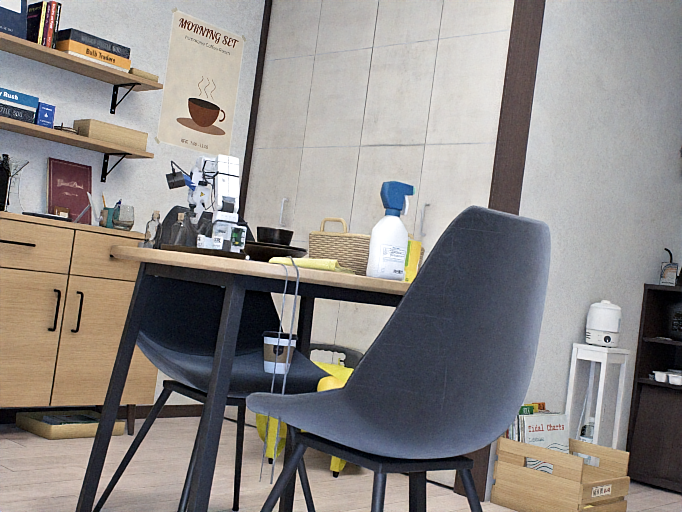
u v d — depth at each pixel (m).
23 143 3.316
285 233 2.213
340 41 3.816
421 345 1.431
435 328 1.433
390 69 3.598
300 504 2.683
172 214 2.350
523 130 3.096
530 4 3.138
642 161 3.829
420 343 1.431
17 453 2.886
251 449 3.431
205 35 3.914
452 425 1.487
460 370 1.455
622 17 3.581
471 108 3.297
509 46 3.185
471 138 3.281
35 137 3.350
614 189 3.646
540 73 3.135
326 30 3.884
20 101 3.090
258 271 1.675
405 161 3.487
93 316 3.187
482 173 3.229
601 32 3.456
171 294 2.337
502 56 3.230
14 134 3.287
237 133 4.093
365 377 1.438
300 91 3.954
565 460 2.874
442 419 1.470
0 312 2.925
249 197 4.110
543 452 2.931
